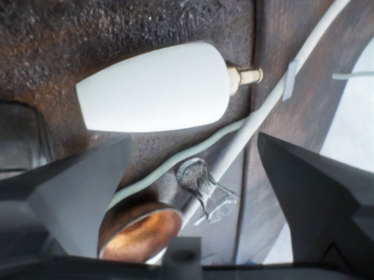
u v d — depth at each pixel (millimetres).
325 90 492
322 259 72
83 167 90
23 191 64
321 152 810
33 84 166
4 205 62
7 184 68
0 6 137
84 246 91
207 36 242
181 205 417
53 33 156
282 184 102
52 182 73
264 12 250
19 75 157
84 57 180
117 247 348
